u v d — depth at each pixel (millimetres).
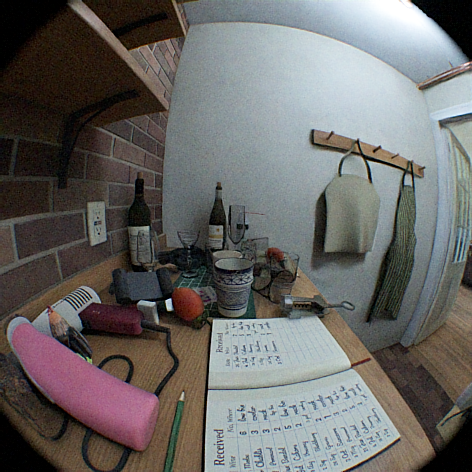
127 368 187
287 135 778
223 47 650
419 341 951
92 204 358
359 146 724
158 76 531
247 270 325
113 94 202
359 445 66
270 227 873
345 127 756
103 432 57
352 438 79
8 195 114
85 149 300
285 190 836
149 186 693
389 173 799
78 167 291
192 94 728
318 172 814
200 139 784
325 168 809
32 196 174
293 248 894
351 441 76
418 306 970
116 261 466
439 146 672
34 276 184
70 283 275
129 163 518
